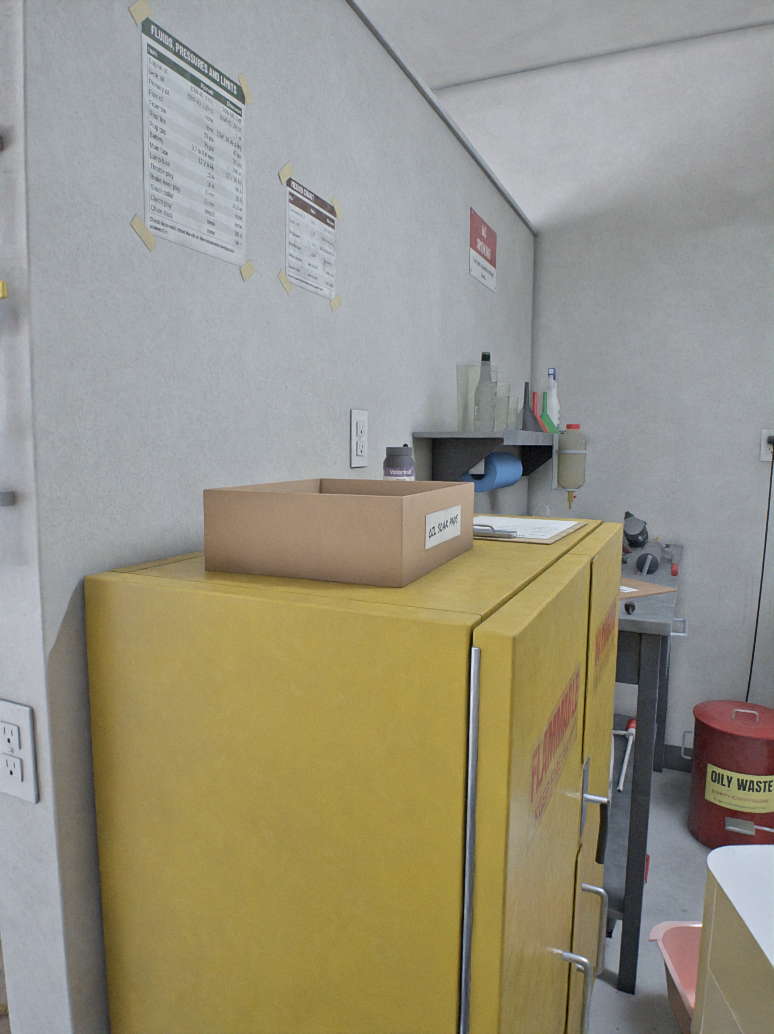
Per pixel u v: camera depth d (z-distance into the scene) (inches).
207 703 27.69
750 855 45.64
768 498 92.66
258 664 26.40
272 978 27.72
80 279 29.32
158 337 33.83
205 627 27.34
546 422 95.00
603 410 104.11
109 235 30.61
